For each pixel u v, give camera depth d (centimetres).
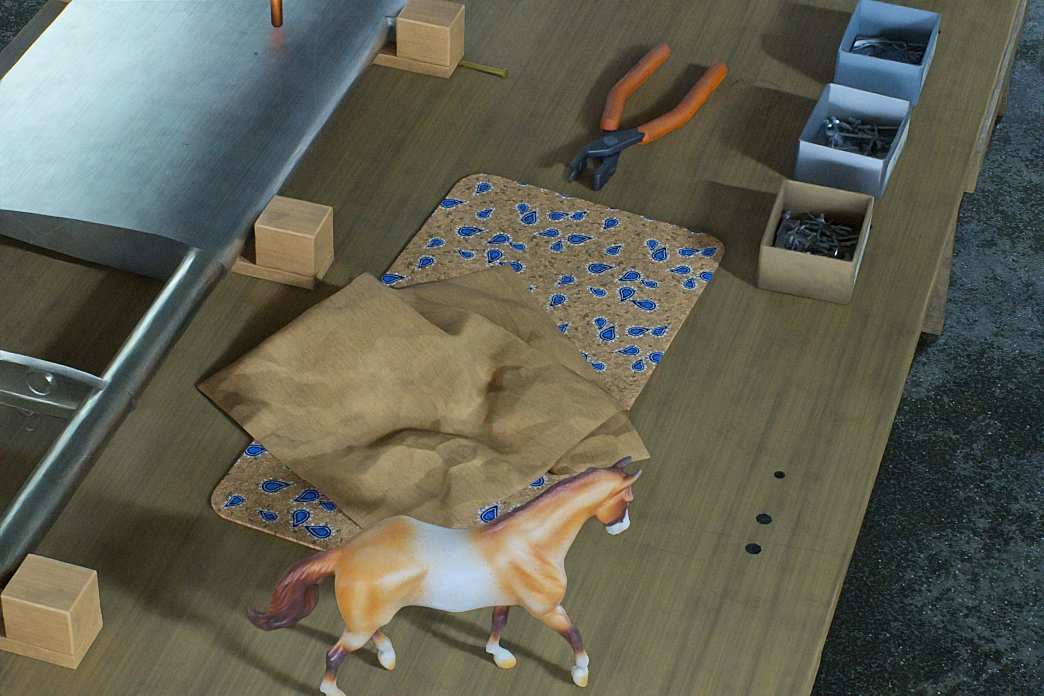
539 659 151.8
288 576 143.1
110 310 176.6
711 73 201.3
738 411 170.8
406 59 201.7
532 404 166.8
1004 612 269.1
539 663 151.5
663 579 157.7
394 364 168.8
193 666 150.1
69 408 165.9
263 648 151.5
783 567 159.0
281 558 157.7
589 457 165.7
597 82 202.2
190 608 153.9
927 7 213.6
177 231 175.5
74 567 149.3
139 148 183.3
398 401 168.3
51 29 198.6
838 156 189.4
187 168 181.3
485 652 152.1
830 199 185.6
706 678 151.1
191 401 169.3
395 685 149.6
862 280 183.0
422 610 154.7
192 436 166.5
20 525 152.3
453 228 185.5
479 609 154.9
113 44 195.9
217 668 150.1
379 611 142.1
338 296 173.2
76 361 172.0
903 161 195.2
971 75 205.4
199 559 157.3
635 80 200.2
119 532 158.9
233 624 153.0
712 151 195.2
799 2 213.4
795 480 165.5
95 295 177.9
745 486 164.8
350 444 165.9
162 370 171.7
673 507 163.0
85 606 148.6
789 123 198.7
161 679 149.2
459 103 199.0
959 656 263.6
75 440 158.6
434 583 141.4
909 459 288.0
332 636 152.6
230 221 177.6
